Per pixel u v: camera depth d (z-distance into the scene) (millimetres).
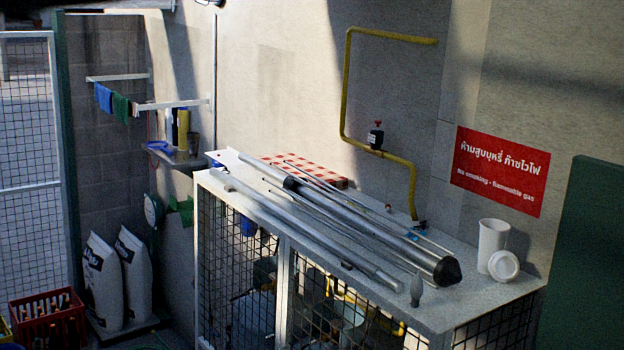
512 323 1885
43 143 8098
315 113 2554
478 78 1851
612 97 1527
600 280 1509
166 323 4207
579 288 1555
